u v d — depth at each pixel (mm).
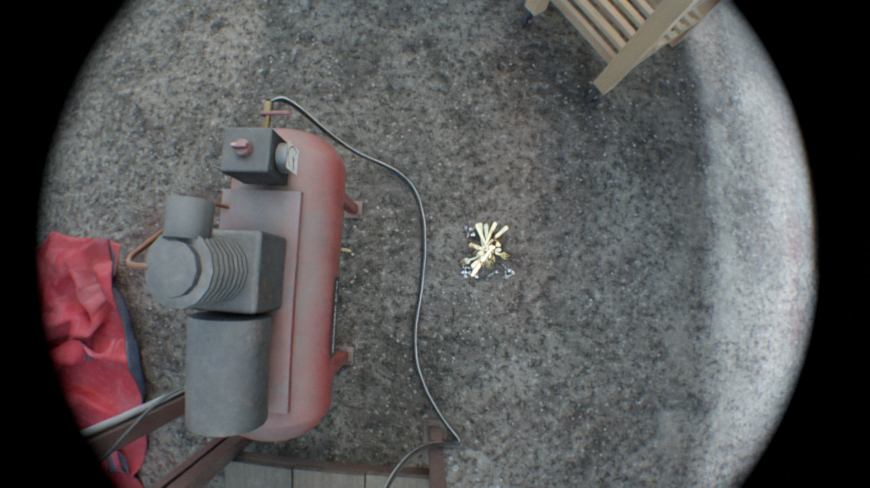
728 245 1175
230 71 1219
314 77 1217
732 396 1131
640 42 873
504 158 1195
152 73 1221
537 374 1139
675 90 1220
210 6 1243
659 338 1149
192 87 1215
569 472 1113
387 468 910
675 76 1225
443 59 1223
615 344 1147
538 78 1219
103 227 1173
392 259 1167
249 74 1218
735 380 1136
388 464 1115
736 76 1229
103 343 1135
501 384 1137
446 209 1181
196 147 1196
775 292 1161
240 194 717
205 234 484
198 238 471
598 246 1173
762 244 1176
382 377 1137
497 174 1191
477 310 1155
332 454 1117
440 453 937
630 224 1179
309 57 1223
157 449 1111
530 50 1228
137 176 1188
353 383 1135
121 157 1194
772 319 1153
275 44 1228
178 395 724
